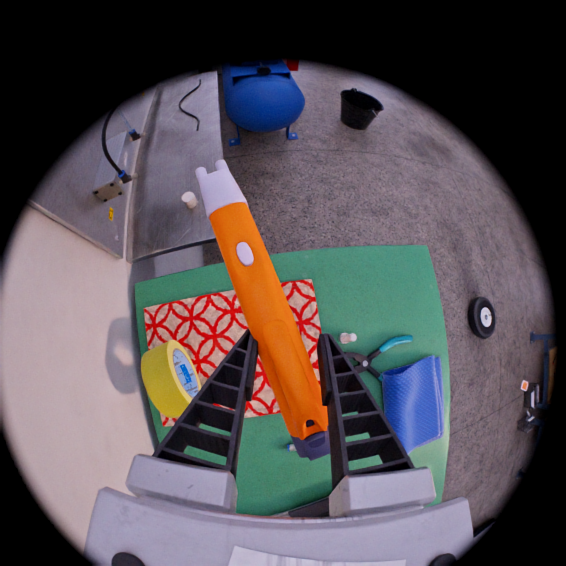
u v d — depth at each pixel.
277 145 1.254
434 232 1.262
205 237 0.442
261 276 0.103
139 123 0.382
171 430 0.068
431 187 1.266
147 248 0.441
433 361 0.431
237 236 0.103
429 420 0.438
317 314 0.440
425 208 1.263
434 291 0.448
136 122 0.364
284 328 0.098
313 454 0.097
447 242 1.263
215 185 0.107
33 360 0.184
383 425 0.074
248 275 0.104
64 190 0.200
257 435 0.440
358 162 1.260
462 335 1.258
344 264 0.445
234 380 0.095
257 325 0.103
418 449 0.444
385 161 1.263
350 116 1.136
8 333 0.145
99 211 0.302
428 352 0.446
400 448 0.065
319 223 1.251
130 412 0.396
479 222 1.271
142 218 0.441
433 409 0.439
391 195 1.260
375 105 1.056
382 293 0.446
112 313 0.385
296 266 0.444
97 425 0.290
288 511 0.434
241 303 0.106
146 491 0.050
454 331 1.257
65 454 0.204
